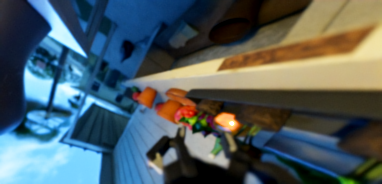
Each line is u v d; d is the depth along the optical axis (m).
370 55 0.062
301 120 0.137
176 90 0.304
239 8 0.390
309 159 0.210
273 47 0.104
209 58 0.773
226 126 0.219
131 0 0.861
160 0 0.746
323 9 0.128
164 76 0.294
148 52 0.977
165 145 0.135
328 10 0.125
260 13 0.425
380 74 0.067
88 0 1.117
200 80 0.192
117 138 2.848
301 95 0.101
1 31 0.185
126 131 1.753
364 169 0.082
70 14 0.212
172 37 0.781
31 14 0.198
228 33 0.494
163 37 0.836
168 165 0.104
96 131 2.599
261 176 0.087
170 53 0.997
